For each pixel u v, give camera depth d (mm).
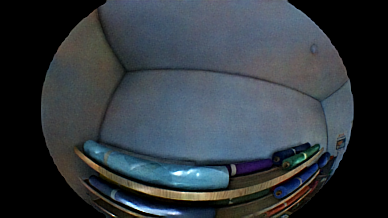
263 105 567
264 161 335
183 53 513
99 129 415
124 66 581
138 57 514
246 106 555
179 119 499
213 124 497
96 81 356
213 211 143
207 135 470
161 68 652
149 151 414
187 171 217
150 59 550
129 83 592
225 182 190
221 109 536
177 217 108
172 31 344
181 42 426
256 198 222
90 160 151
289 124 514
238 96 583
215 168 237
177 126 482
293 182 162
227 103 555
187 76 632
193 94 569
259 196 220
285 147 438
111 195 107
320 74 307
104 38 241
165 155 413
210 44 434
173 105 532
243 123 506
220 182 190
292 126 507
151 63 591
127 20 191
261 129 494
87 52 183
